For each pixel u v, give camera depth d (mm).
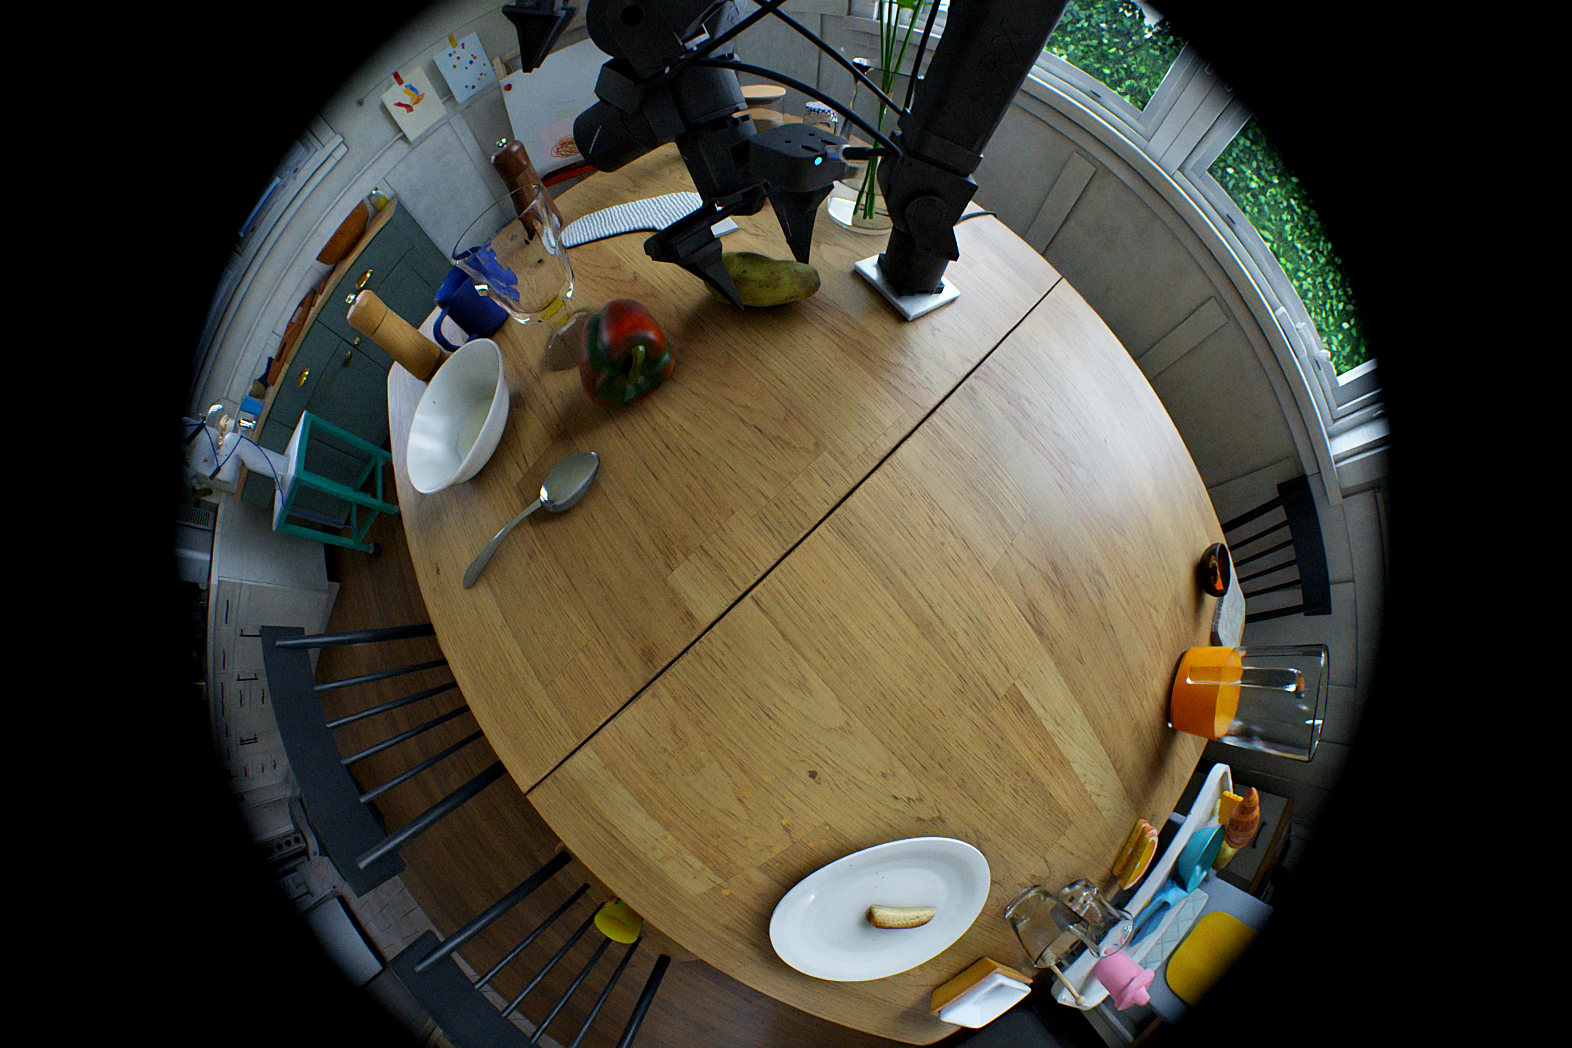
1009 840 213
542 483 272
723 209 193
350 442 699
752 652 250
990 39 51
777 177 143
